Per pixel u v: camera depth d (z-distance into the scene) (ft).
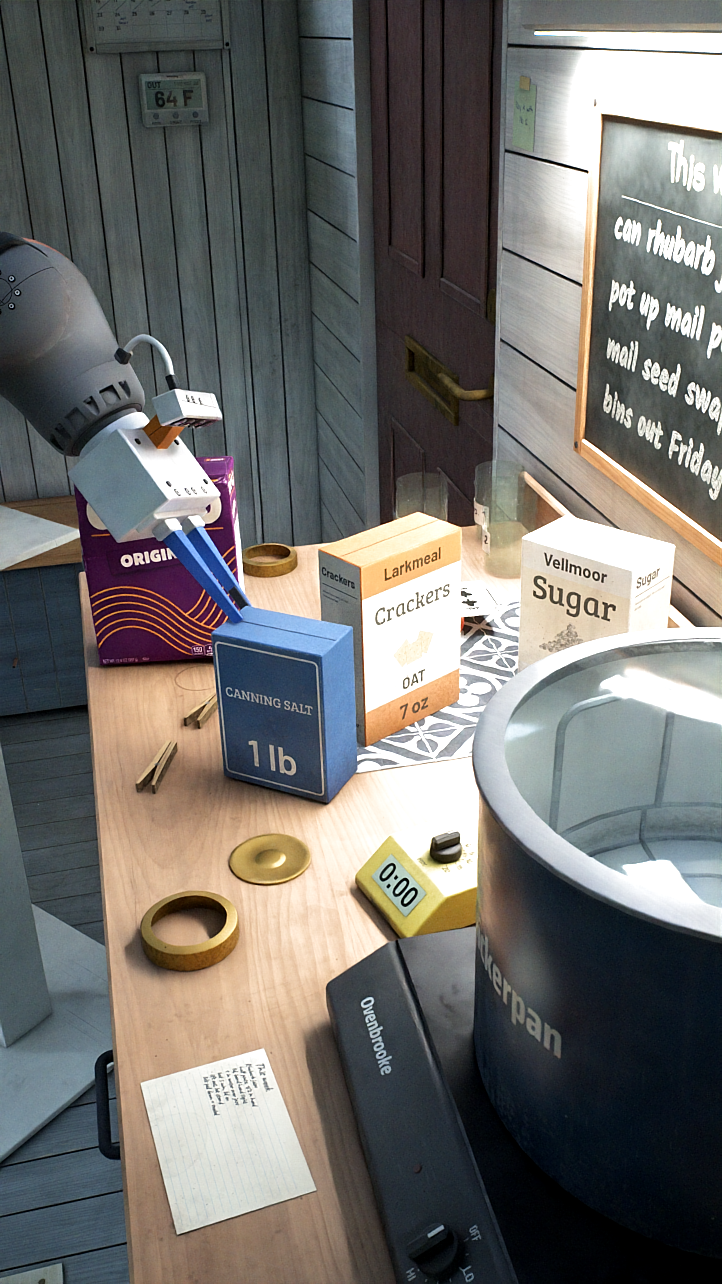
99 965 7.226
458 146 6.152
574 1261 2.015
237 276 9.787
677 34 3.281
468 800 3.554
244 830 3.453
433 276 6.873
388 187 7.526
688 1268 1.998
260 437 10.418
